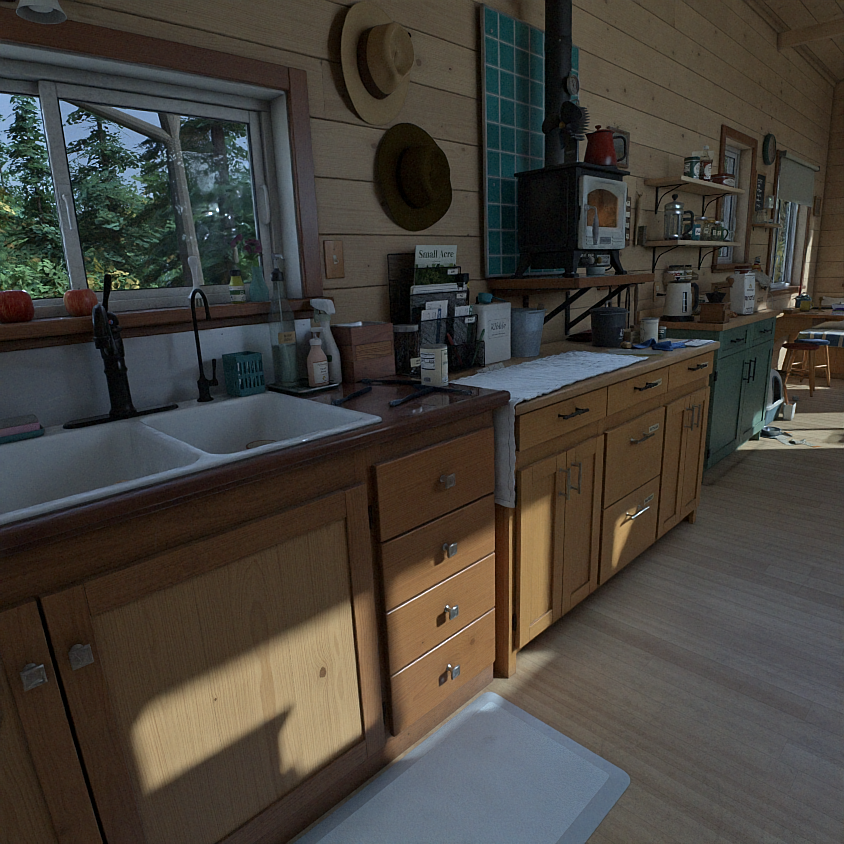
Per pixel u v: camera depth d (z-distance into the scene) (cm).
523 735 150.5
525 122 225.3
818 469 331.1
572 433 177.0
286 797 119.0
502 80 212.3
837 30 398.6
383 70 166.8
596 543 196.5
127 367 139.6
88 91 132.3
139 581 90.3
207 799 106.1
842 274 596.1
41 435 118.8
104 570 88.2
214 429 143.0
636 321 315.0
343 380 170.8
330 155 170.4
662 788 133.4
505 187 223.0
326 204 172.1
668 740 147.3
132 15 127.5
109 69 130.5
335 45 165.4
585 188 200.2
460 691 161.7
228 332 156.6
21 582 80.2
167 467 111.3
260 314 157.8
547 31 208.3
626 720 154.9
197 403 143.4
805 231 560.6
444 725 156.2
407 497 130.5
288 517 108.6
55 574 83.2
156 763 97.7
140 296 148.5
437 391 150.0
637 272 318.6
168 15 132.9
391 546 129.4
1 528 75.1
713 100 357.7
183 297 155.1
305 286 169.9
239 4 144.0
